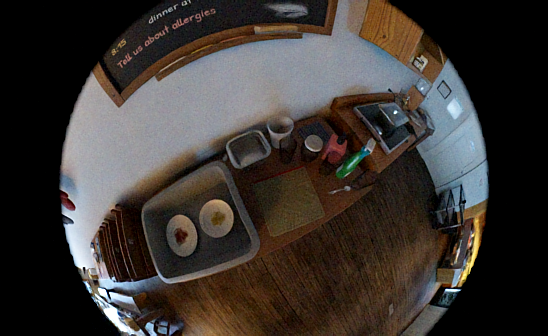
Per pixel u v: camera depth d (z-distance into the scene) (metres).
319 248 1.285
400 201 1.411
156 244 0.430
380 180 1.509
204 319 0.948
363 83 0.575
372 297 1.015
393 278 1.064
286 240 0.537
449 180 0.979
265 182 0.609
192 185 0.521
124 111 0.177
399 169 1.566
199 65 0.238
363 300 1.020
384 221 1.341
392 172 1.548
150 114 0.267
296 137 0.685
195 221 0.552
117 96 0.112
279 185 0.604
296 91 0.514
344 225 1.351
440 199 1.197
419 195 1.426
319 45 0.296
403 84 0.644
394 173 1.544
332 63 0.397
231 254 0.470
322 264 1.229
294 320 1.001
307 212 0.568
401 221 1.322
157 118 0.300
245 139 0.596
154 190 0.595
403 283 0.992
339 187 0.604
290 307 1.070
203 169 0.492
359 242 1.283
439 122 0.864
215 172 0.531
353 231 1.326
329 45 0.298
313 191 0.596
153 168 0.467
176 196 0.517
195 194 0.584
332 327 0.913
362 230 1.324
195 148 0.544
